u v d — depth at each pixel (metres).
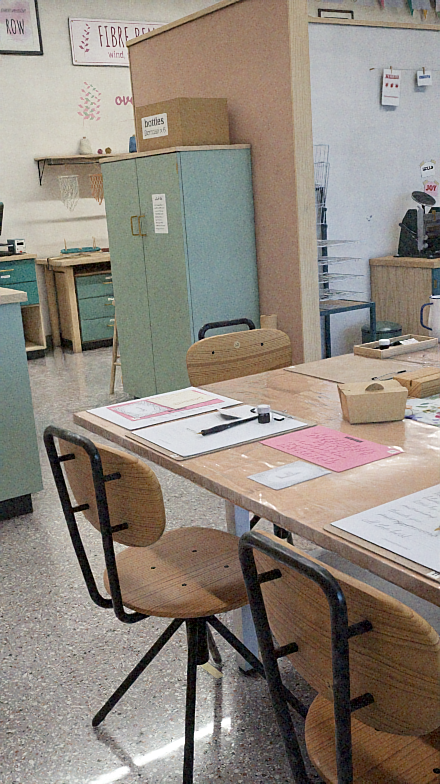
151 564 1.887
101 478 1.553
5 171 6.853
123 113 7.341
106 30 7.107
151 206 4.310
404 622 0.944
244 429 1.718
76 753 1.910
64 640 2.404
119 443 1.764
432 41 5.282
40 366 6.443
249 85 4.133
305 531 1.234
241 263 4.309
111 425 1.840
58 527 3.239
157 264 4.374
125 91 7.316
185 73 4.606
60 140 7.066
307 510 1.284
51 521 3.305
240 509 2.060
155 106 4.219
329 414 1.806
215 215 4.174
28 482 3.370
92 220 7.348
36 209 7.051
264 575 1.124
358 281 5.276
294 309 4.166
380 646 0.990
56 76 6.955
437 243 5.030
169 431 1.741
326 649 1.088
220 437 1.674
